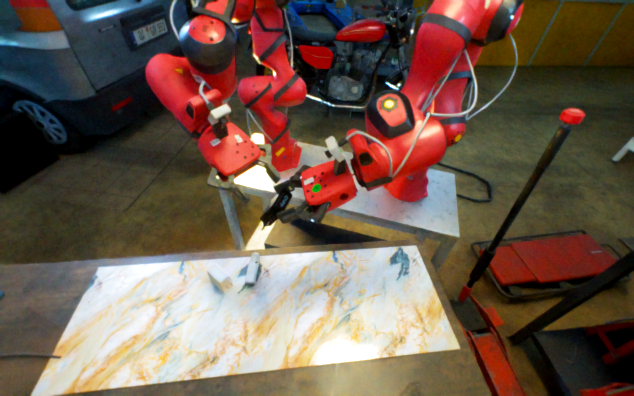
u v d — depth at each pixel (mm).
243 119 3155
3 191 2138
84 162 2486
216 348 672
